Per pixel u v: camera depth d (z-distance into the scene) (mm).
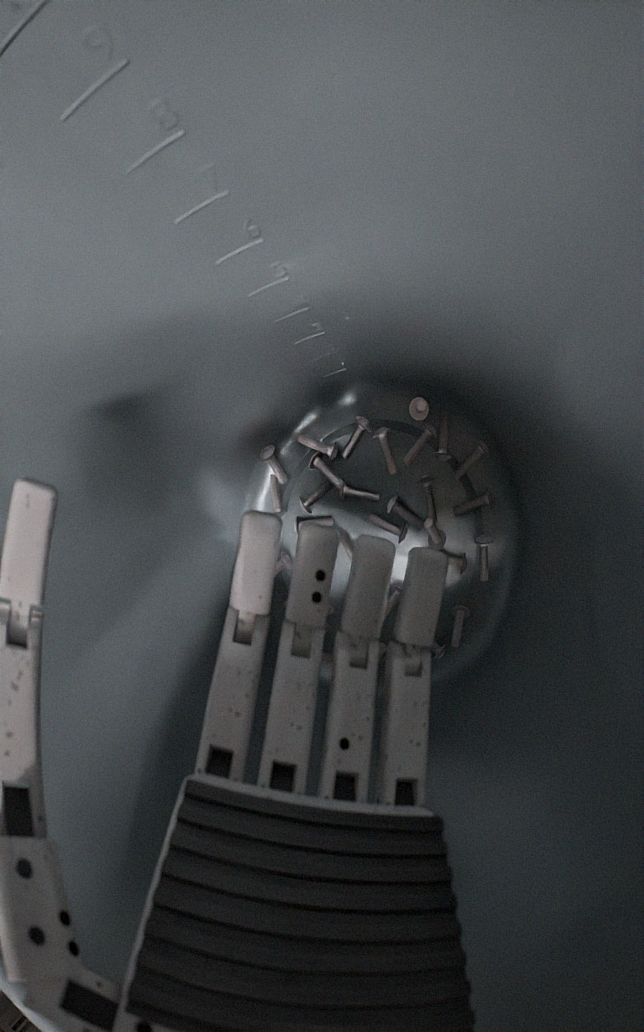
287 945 55
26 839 52
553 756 131
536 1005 54
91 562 151
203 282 116
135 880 109
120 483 159
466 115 52
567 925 71
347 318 166
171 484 194
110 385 126
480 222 80
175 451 186
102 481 148
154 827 132
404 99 53
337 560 273
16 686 70
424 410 243
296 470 277
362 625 124
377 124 62
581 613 147
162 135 60
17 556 79
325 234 106
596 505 128
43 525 85
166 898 56
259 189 84
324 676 282
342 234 105
